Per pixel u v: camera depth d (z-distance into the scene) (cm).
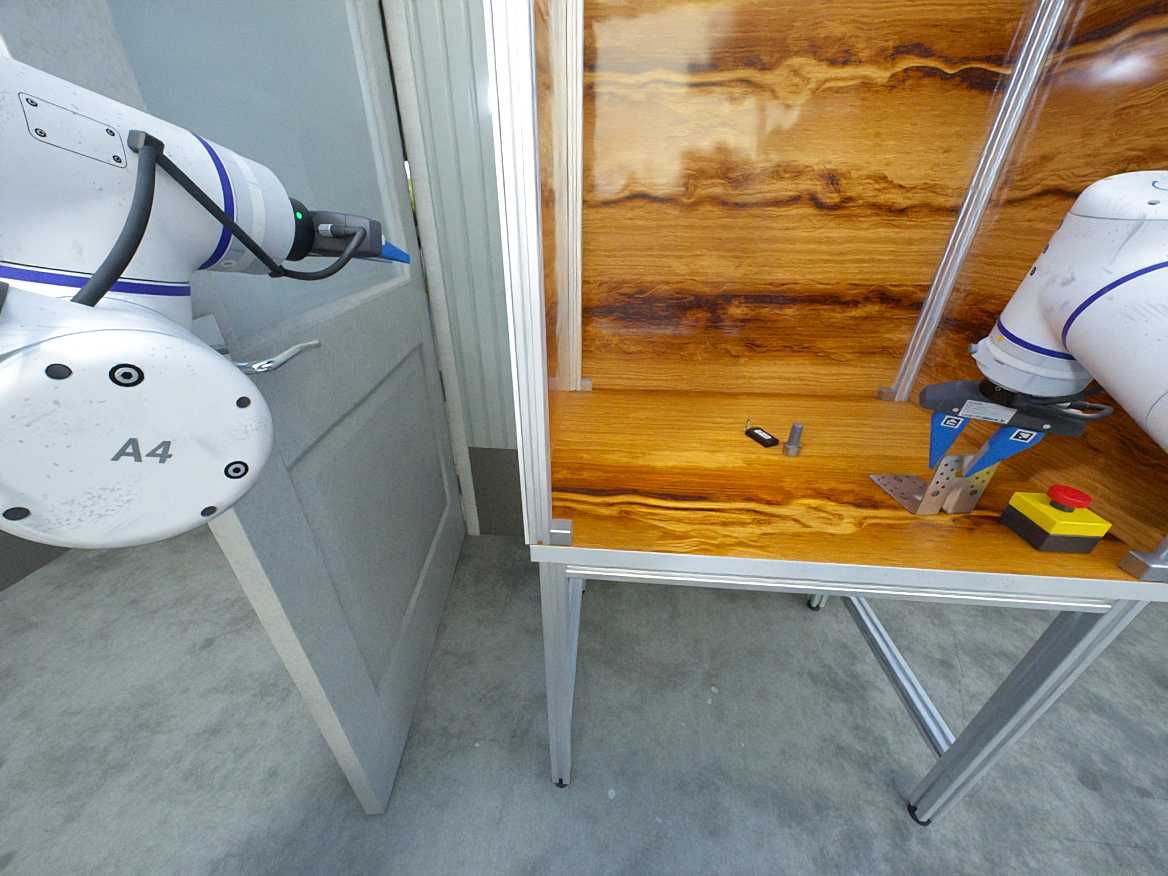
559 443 83.2
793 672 116.8
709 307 98.0
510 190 37.4
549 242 64.7
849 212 86.6
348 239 39.0
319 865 81.9
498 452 148.3
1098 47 63.2
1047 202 70.0
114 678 115.1
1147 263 32.1
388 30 95.3
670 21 75.1
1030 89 72.9
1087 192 35.3
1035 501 57.6
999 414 49.0
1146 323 30.2
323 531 69.4
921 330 93.8
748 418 93.4
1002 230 78.0
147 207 21.8
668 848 84.2
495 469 151.9
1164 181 33.3
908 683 92.6
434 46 96.7
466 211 112.7
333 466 72.1
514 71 33.9
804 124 80.4
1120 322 31.7
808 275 92.9
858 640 125.6
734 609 135.6
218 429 19.0
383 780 88.0
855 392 104.6
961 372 86.0
